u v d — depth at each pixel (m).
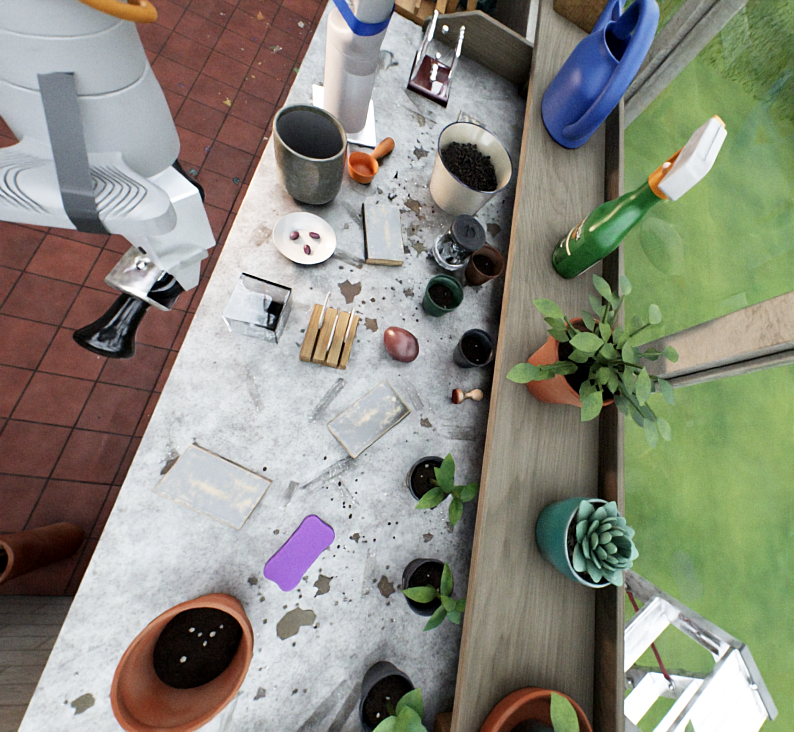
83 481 1.174
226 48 1.740
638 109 0.837
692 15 0.669
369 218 0.788
